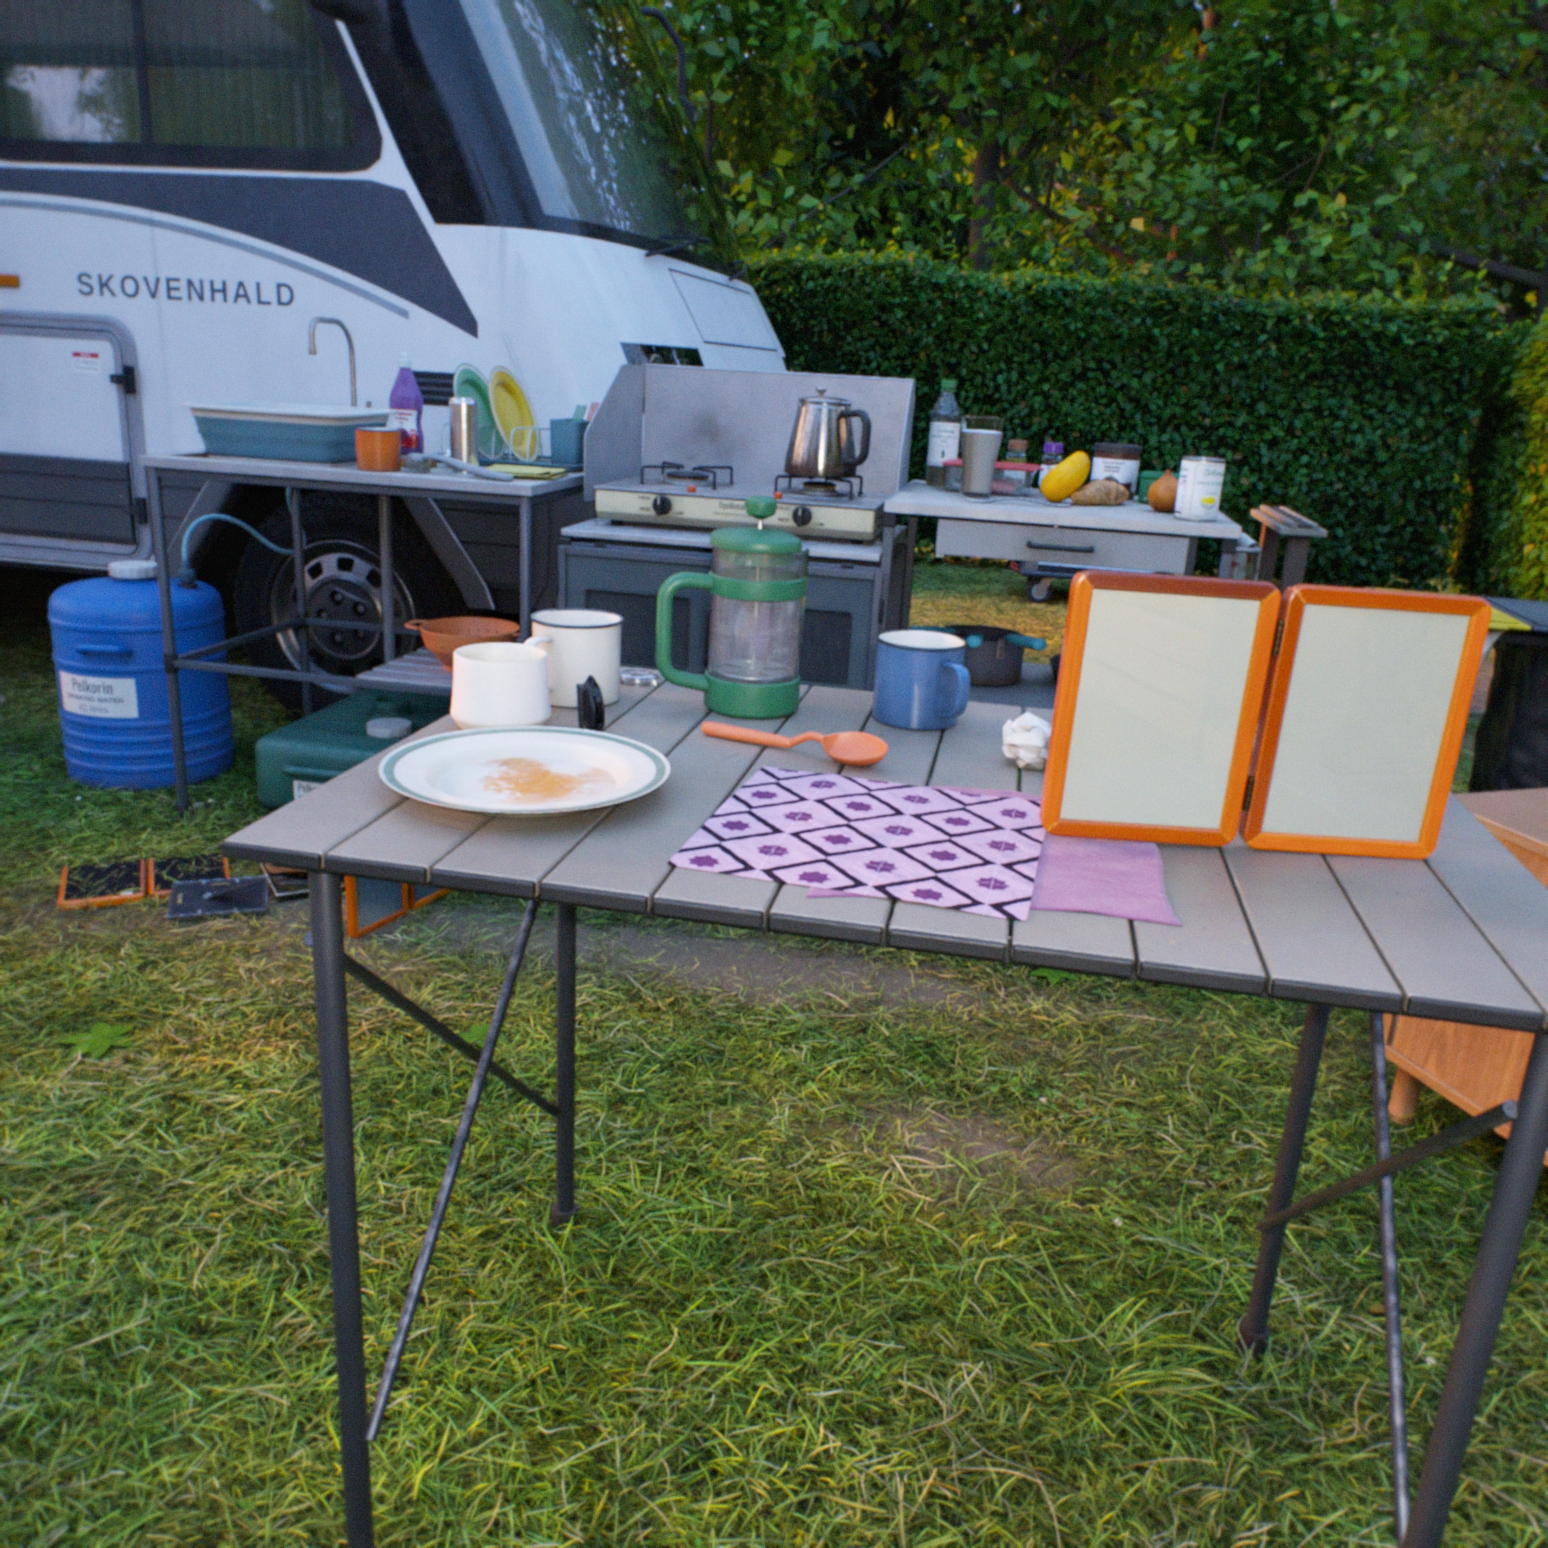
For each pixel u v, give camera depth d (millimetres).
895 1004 2188
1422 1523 884
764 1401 1334
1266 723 923
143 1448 1235
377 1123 1772
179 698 2772
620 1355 1361
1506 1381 1404
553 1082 1896
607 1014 2102
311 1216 1576
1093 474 2678
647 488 2560
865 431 2526
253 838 868
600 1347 1394
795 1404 1333
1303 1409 1358
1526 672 2391
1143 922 816
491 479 2538
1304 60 8469
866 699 1331
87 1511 1157
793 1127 1819
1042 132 10800
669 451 2925
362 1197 1605
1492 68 9955
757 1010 2120
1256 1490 1261
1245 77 8532
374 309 3138
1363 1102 1969
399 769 972
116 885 2452
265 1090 1826
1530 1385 1417
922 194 17999
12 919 2309
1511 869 948
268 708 3591
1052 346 6518
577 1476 1230
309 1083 1844
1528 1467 1304
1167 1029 2159
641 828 929
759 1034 2037
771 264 6602
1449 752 930
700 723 1210
